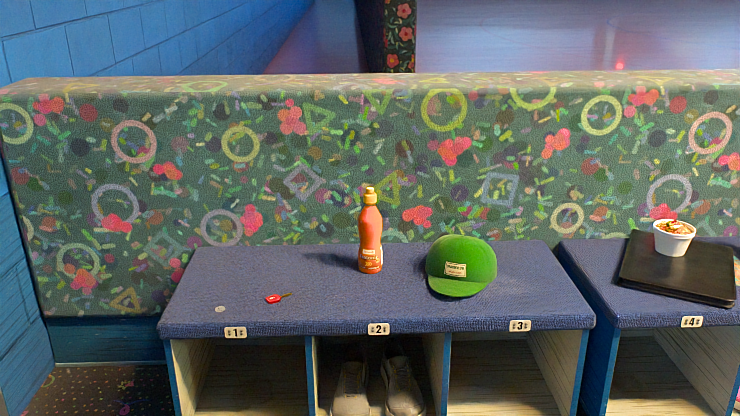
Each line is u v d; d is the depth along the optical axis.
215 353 1.880
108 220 1.749
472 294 1.493
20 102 1.611
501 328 1.431
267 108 1.639
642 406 1.648
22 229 1.754
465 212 1.777
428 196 1.753
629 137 1.704
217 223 1.764
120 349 1.949
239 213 1.755
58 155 1.670
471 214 1.780
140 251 1.791
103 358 1.960
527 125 1.681
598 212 1.791
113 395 1.834
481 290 1.524
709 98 1.669
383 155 1.701
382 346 1.908
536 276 1.600
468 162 1.717
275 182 1.721
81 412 1.766
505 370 1.794
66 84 1.685
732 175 1.759
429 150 1.700
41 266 1.799
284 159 1.696
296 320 1.416
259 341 1.909
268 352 1.883
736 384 1.537
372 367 1.811
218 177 1.710
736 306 1.458
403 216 1.775
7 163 1.675
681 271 1.562
